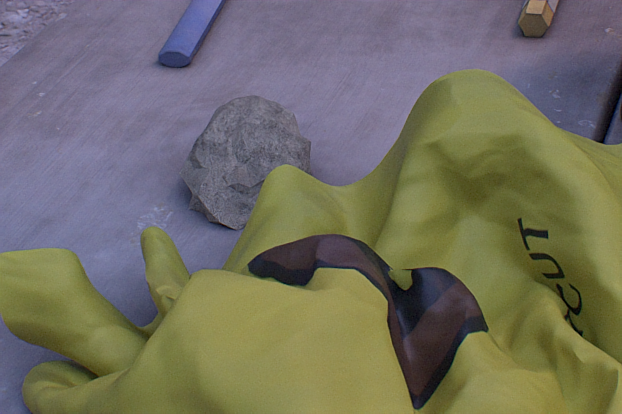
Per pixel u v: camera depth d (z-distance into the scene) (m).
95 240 0.493
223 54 0.605
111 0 0.652
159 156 0.538
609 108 0.564
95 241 0.492
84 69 0.597
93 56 0.607
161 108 0.568
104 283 0.472
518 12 0.630
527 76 0.581
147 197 0.514
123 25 0.631
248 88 0.579
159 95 0.577
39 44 0.618
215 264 0.479
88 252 0.487
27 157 0.540
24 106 0.573
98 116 0.564
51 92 0.582
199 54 0.605
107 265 0.480
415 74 0.585
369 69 0.590
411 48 0.604
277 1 0.646
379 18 0.629
